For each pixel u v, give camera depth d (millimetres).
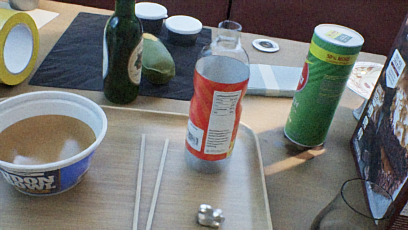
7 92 634
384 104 534
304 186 551
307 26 1395
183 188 513
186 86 715
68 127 538
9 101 496
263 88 718
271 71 770
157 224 463
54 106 526
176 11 1402
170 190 508
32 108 517
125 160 540
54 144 536
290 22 1392
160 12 865
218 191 517
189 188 515
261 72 761
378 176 511
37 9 889
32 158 510
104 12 926
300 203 525
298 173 571
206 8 1391
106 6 1417
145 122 610
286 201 524
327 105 575
